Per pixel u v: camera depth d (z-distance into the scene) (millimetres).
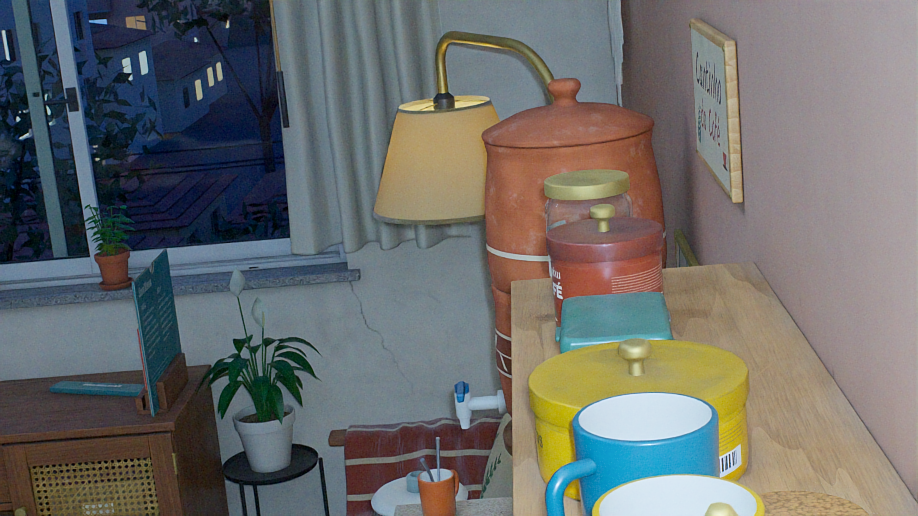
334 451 3669
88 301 3565
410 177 2528
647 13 2441
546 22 3390
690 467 774
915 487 885
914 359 862
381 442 3428
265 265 3634
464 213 2500
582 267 1219
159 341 3319
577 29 3391
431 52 3349
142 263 3683
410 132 2537
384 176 2594
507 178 1916
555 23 3390
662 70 2262
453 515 2215
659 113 2373
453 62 3420
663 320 1104
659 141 2414
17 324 3618
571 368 978
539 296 1407
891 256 897
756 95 1367
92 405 3374
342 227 3376
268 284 3538
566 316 1139
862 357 1003
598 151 1870
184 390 3419
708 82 1610
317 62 3384
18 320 3615
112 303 3596
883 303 928
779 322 1253
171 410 3285
